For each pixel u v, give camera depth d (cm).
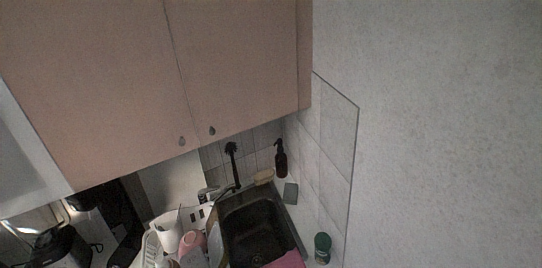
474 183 41.4
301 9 77.2
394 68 52.3
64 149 67.0
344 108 73.1
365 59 60.3
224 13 68.8
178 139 78.9
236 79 78.2
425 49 44.4
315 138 98.1
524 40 31.1
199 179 128.3
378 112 60.2
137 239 115.5
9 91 57.3
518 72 32.4
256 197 133.8
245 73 78.6
